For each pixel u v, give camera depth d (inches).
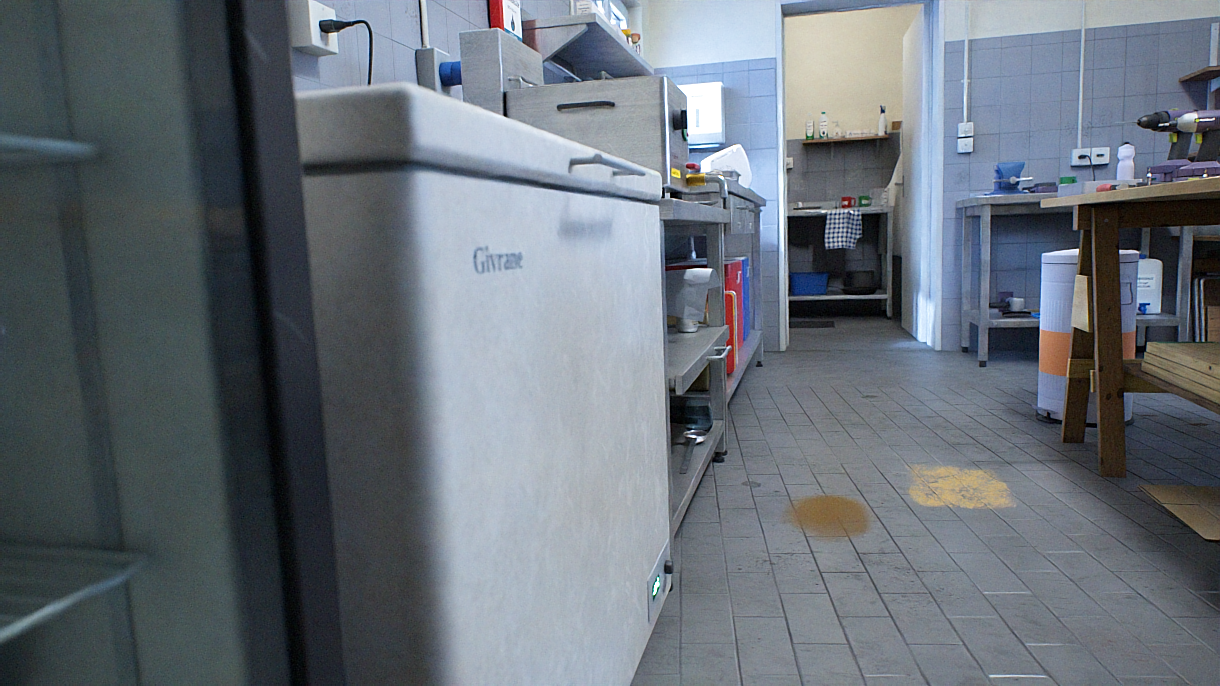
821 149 263.86
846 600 61.47
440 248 24.26
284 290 19.86
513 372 29.98
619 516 45.64
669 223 80.87
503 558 28.90
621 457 46.21
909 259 209.39
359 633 25.25
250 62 18.76
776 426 116.97
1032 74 169.07
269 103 19.37
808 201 267.05
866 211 240.67
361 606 25.09
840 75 259.40
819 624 57.90
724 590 64.02
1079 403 100.35
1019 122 170.88
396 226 23.17
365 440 24.26
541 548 32.85
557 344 35.05
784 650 54.51
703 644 55.75
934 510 80.07
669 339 87.04
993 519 77.01
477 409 26.80
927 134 186.85
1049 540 71.44
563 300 35.92
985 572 65.43
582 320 38.79
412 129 22.69
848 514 79.79
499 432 28.63
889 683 50.09
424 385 23.93
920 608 59.72
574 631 37.15
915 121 196.81
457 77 78.30
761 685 50.42
